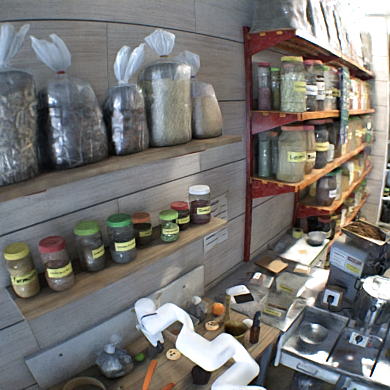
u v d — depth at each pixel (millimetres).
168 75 938
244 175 1739
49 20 779
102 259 959
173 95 963
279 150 1602
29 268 783
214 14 1316
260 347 1224
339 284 1505
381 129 3287
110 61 986
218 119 1167
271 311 1402
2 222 809
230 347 863
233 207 1714
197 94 1095
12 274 759
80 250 929
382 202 3493
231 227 1737
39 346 948
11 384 849
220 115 1179
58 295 814
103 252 965
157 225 1302
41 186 651
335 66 2659
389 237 1284
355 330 1056
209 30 1314
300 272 1791
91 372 1086
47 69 824
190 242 1165
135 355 1205
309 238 2166
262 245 2083
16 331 871
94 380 1003
